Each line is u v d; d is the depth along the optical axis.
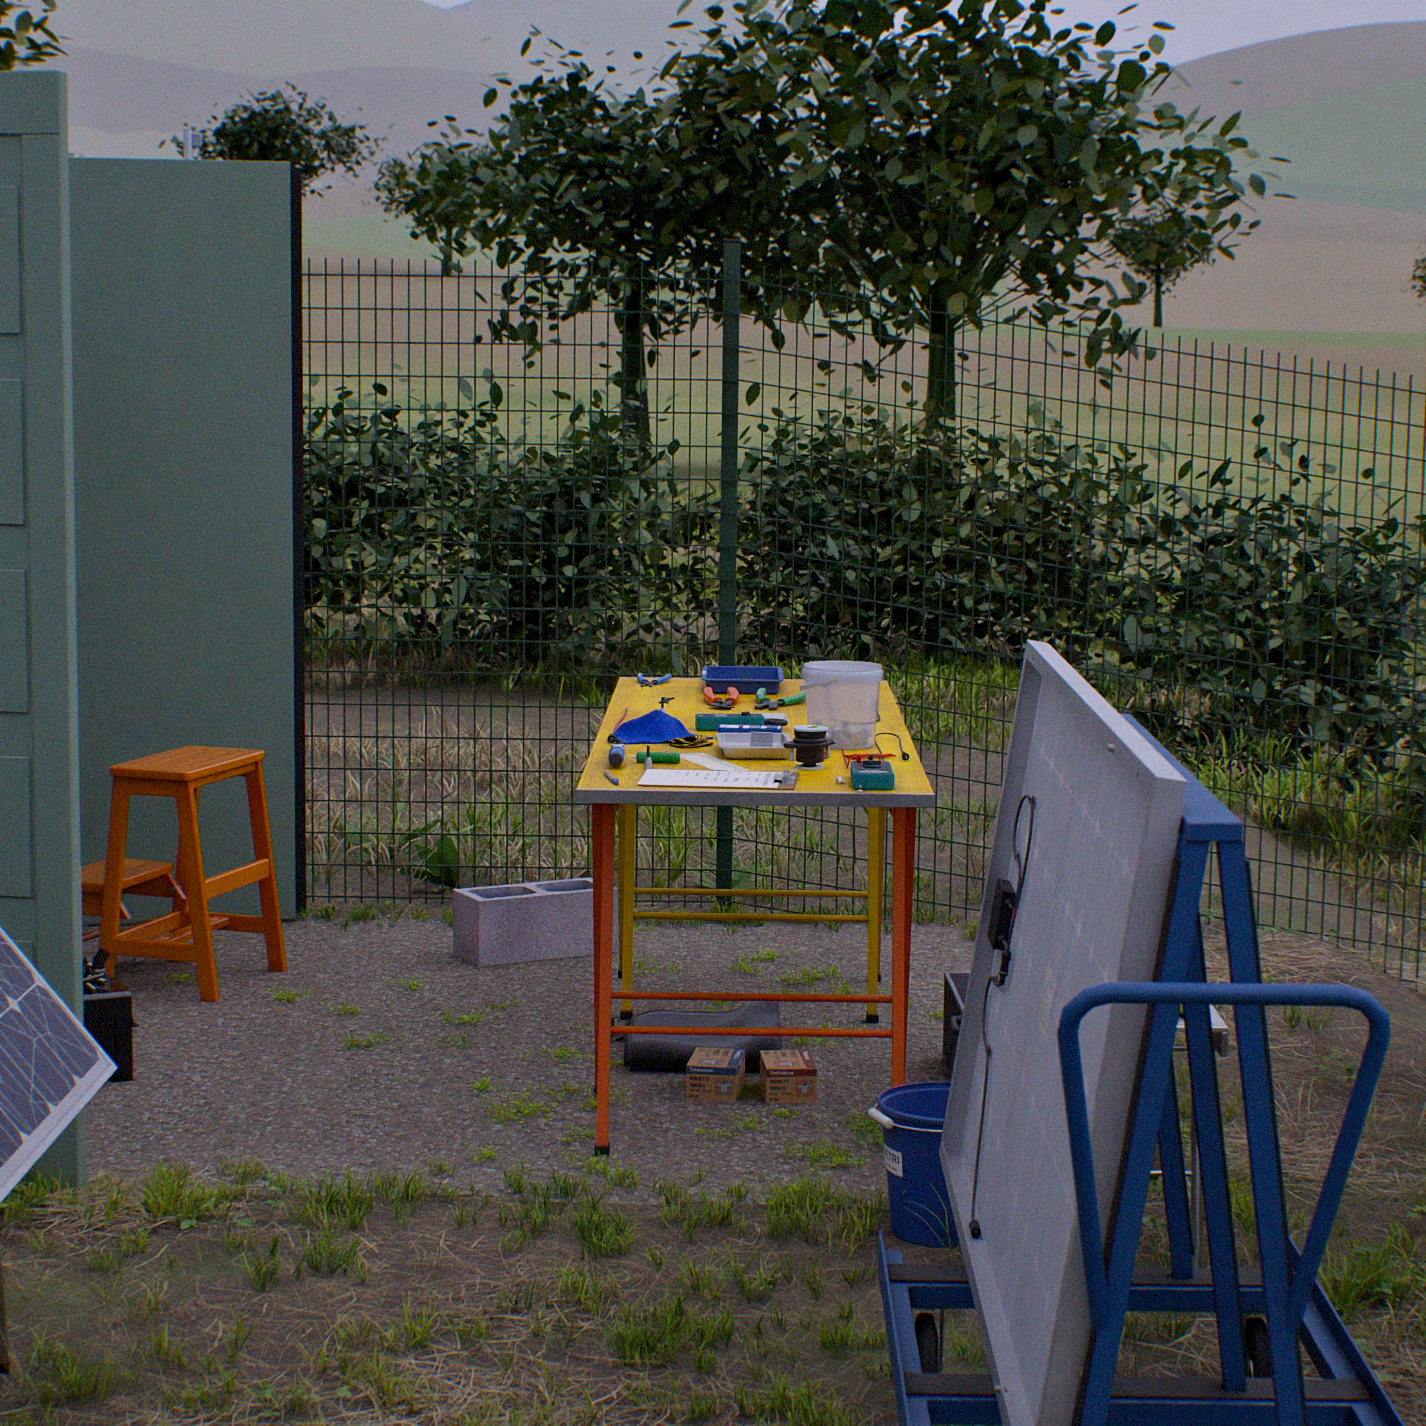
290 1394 4.669
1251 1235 5.573
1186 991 3.371
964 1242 4.687
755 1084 6.668
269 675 8.349
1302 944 8.243
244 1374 4.757
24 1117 4.062
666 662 14.395
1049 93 37.134
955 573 14.395
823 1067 6.833
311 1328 4.984
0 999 4.283
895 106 35.309
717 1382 4.708
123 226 8.111
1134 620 14.080
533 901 7.947
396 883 9.093
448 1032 7.133
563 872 8.821
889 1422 4.581
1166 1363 4.842
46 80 5.454
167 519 8.241
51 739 5.625
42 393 5.536
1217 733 14.369
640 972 7.843
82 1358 4.737
